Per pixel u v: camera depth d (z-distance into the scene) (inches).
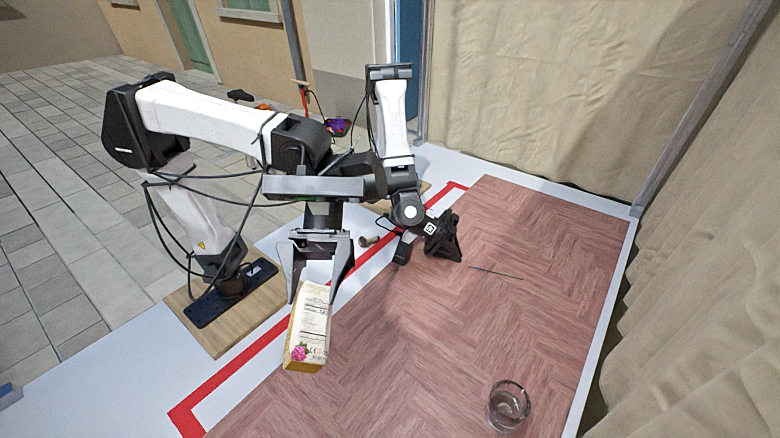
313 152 16.31
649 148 34.87
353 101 130.94
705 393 9.81
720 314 12.43
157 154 18.19
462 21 39.61
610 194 39.85
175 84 17.29
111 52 254.85
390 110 26.19
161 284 70.46
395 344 24.66
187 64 208.25
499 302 27.59
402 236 30.20
